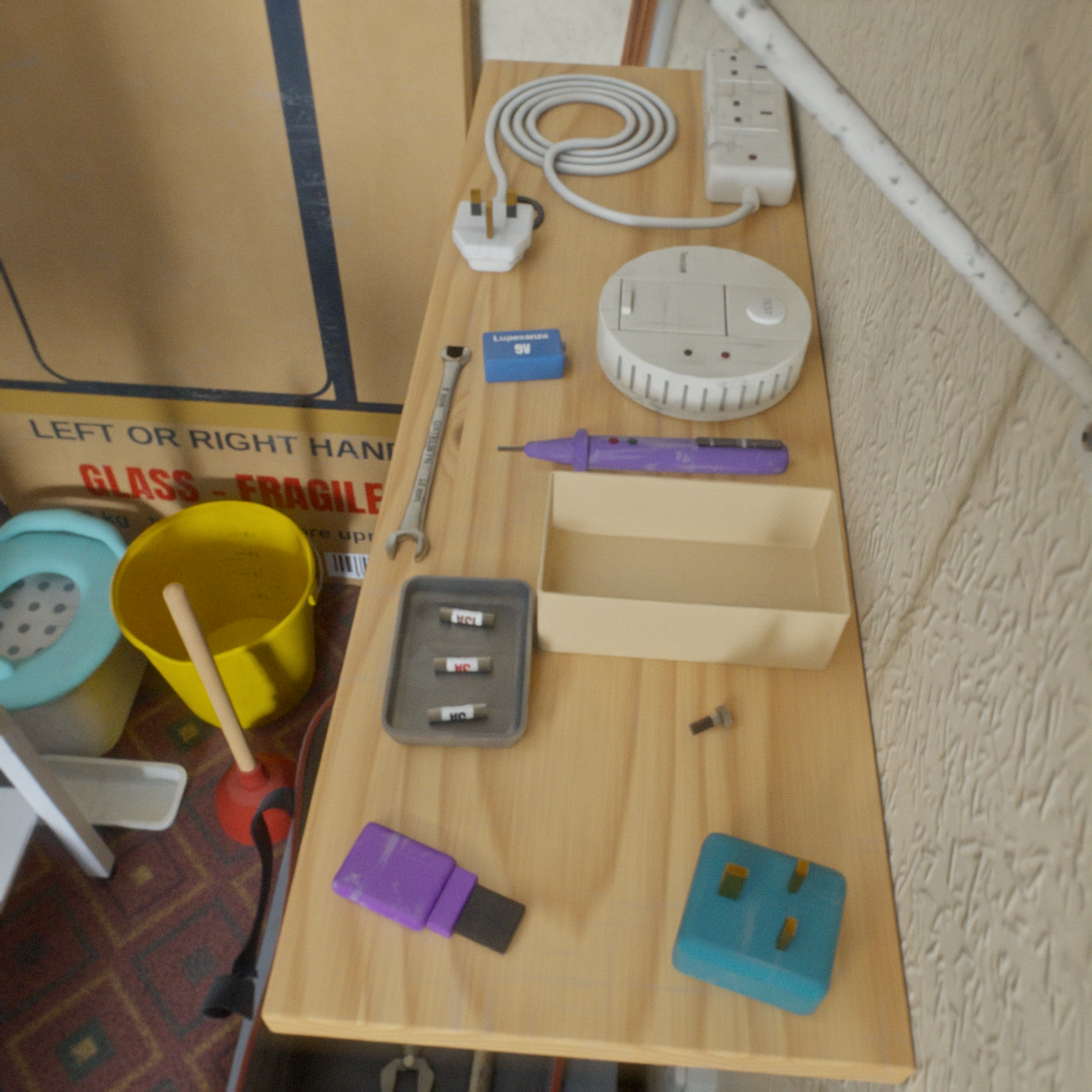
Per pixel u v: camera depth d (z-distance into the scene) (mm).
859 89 599
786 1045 396
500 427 599
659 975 411
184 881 1529
